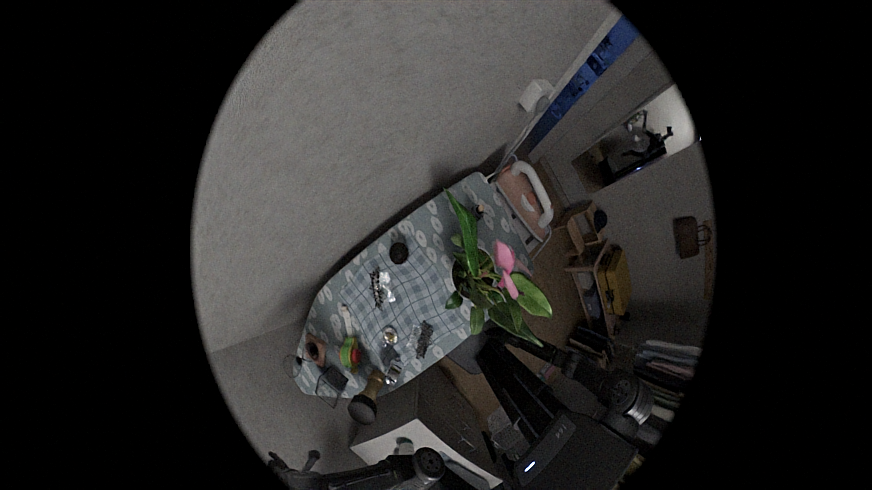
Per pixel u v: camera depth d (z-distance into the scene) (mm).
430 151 348
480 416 1250
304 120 100
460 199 495
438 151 370
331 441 321
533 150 1524
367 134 191
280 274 246
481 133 411
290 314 445
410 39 102
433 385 839
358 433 461
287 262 246
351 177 241
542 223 470
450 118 281
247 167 69
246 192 82
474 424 910
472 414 1049
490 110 326
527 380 570
